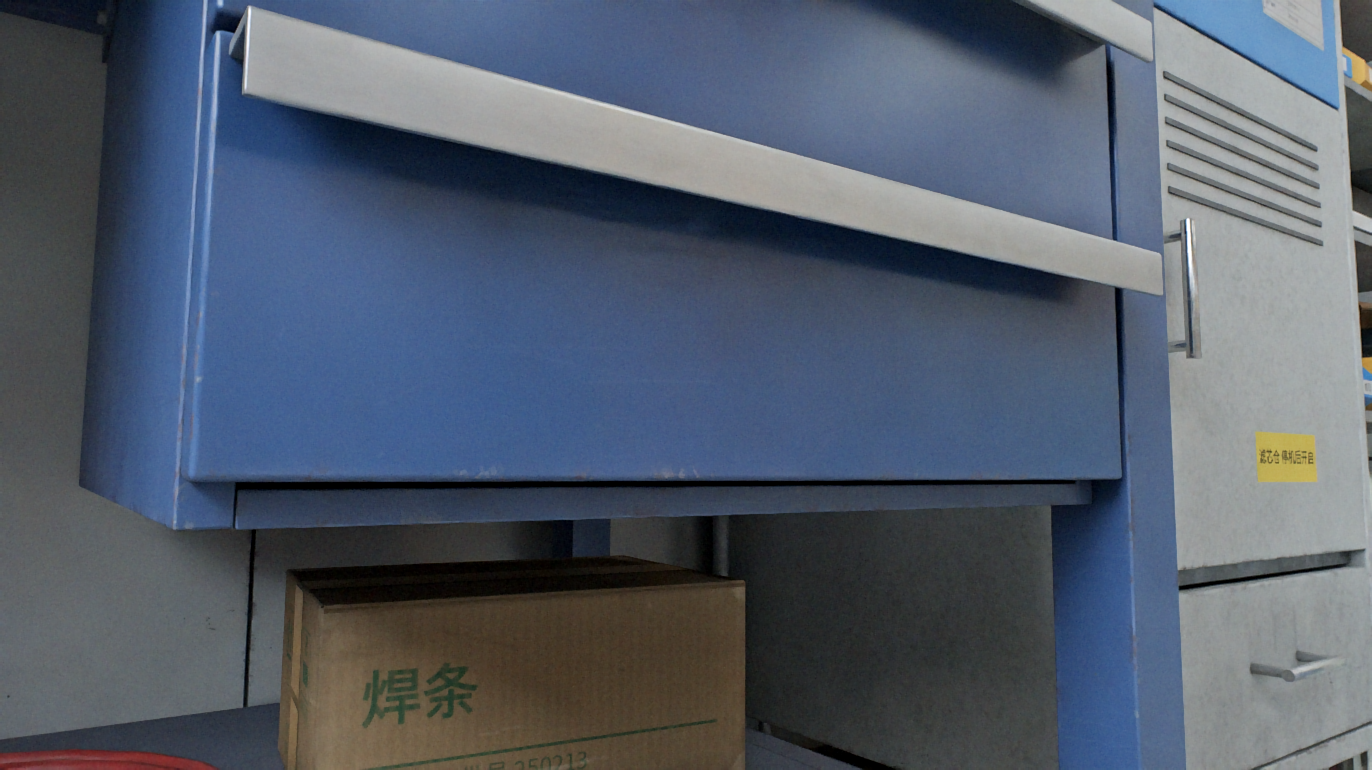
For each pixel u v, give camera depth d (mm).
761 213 365
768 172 331
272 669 927
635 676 638
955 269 433
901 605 940
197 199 261
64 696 826
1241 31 957
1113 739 507
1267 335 940
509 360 297
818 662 1032
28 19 848
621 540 1174
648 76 338
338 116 246
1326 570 1005
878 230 363
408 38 286
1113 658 509
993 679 846
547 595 613
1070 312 486
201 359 246
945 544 900
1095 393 495
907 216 373
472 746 581
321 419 262
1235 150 924
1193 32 894
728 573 1132
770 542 1111
